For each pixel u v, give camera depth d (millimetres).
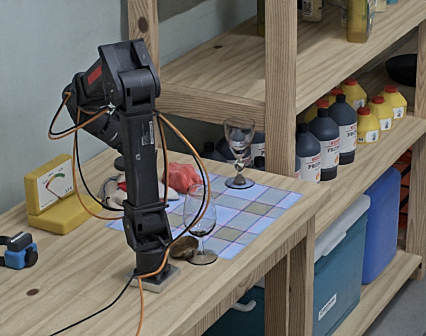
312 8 3176
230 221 2372
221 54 2946
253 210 2417
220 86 2724
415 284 3770
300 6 3309
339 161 3224
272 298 2790
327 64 2860
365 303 3478
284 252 2441
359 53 2937
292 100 2560
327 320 3248
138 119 2026
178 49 2987
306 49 2973
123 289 2088
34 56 2448
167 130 3022
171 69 2844
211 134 3248
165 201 2082
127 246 2279
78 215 2352
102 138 2328
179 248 2196
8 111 2406
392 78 3851
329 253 3134
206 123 3208
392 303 3662
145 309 2056
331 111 3184
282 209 2419
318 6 3179
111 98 2025
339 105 3180
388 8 3316
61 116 2582
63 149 2615
